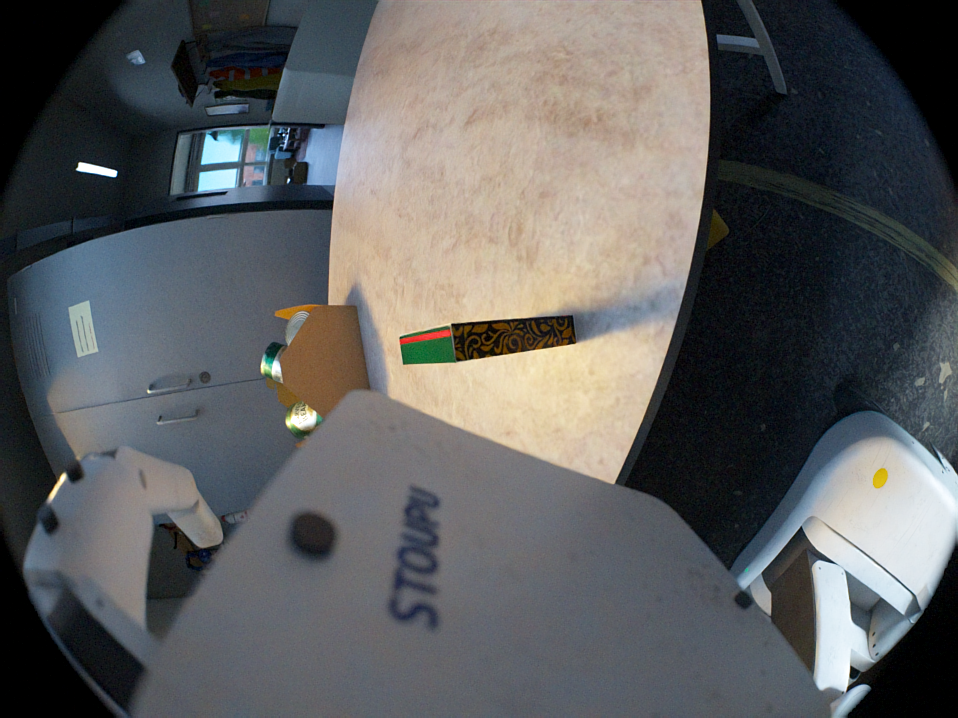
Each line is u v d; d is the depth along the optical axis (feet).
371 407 0.180
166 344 2.124
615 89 0.487
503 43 0.678
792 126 1.251
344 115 4.185
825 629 0.404
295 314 1.808
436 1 0.883
